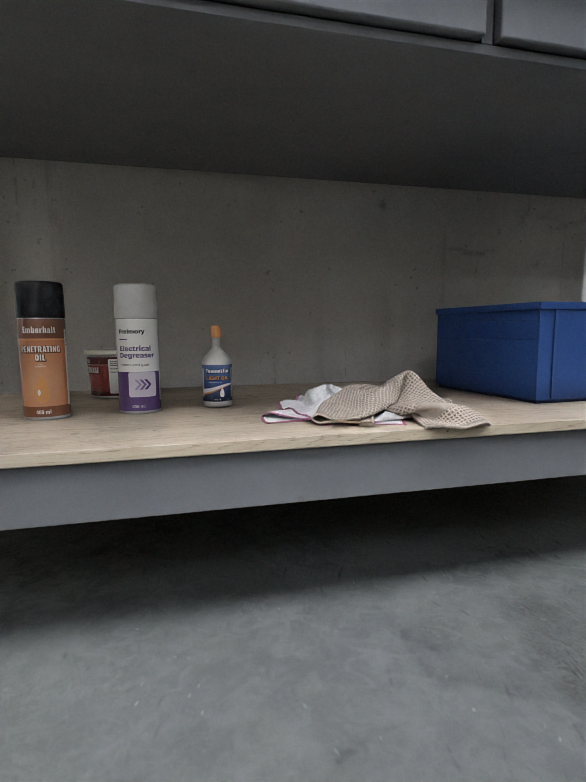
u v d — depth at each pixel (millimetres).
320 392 835
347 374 1303
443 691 526
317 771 432
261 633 629
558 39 627
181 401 917
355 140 899
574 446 727
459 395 972
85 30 565
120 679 548
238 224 1186
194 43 592
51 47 598
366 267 1280
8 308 1086
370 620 655
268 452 612
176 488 589
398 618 659
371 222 1268
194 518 1015
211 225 1171
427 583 749
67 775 430
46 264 1094
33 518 553
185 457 587
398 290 1310
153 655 588
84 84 688
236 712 499
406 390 774
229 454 600
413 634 625
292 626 643
